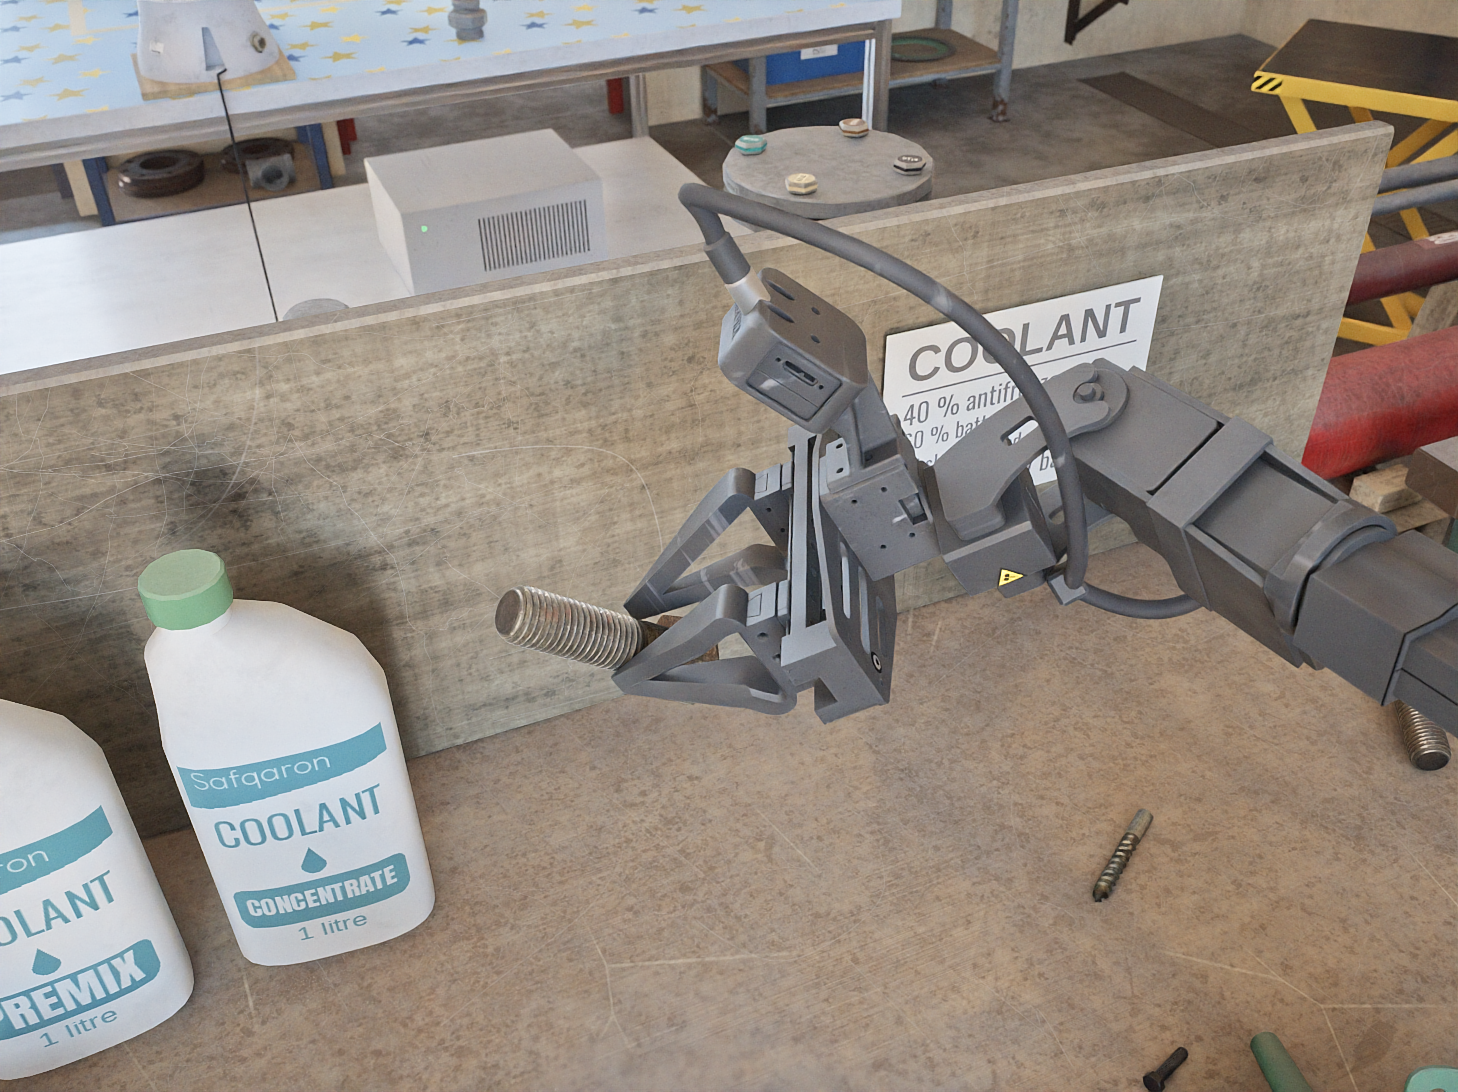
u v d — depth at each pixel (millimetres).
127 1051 664
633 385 737
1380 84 2559
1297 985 686
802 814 785
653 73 4209
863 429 482
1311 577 388
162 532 671
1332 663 391
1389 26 4442
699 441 777
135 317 2728
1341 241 905
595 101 4506
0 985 609
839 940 713
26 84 1944
